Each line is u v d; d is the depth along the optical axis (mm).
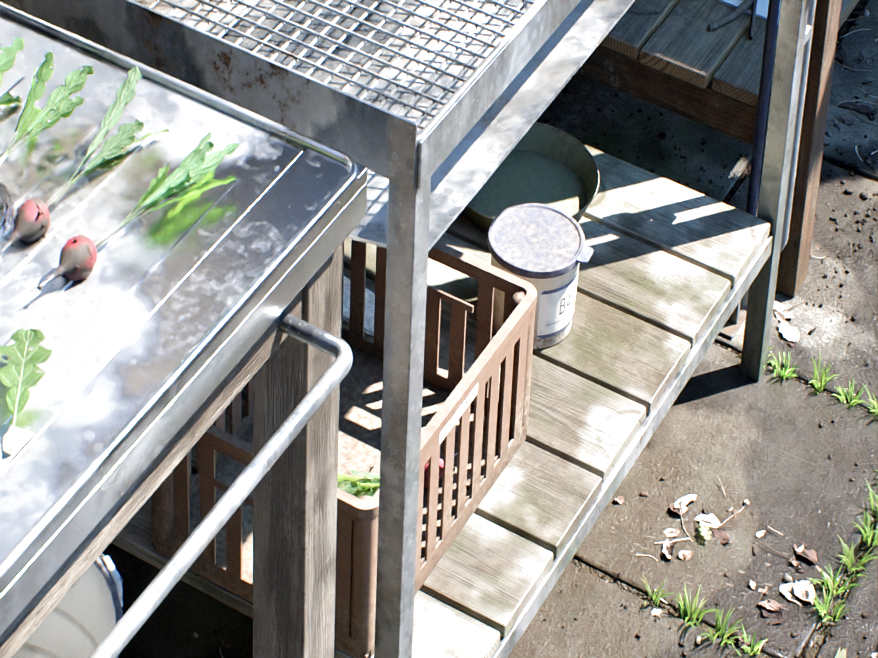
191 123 2182
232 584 2794
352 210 2140
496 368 2863
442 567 2849
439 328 3027
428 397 3047
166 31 2325
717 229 3338
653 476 3331
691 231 3331
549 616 3133
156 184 2088
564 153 3423
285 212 2093
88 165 2094
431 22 2380
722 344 3547
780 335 3560
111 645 1839
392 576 2463
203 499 2764
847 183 3833
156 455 1931
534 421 3038
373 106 2233
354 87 2577
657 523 3266
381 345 3084
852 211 3782
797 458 3371
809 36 3303
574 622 3127
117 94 2125
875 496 3309
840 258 3697
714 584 3190
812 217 3598
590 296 3231
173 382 1927
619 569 3200
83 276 2011
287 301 2070
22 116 2121
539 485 2956
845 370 3512
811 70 3452
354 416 3015
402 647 2507
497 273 2940
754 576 3204
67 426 1887
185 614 3102
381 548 2455
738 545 3244
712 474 3339
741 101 3543
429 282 3223
